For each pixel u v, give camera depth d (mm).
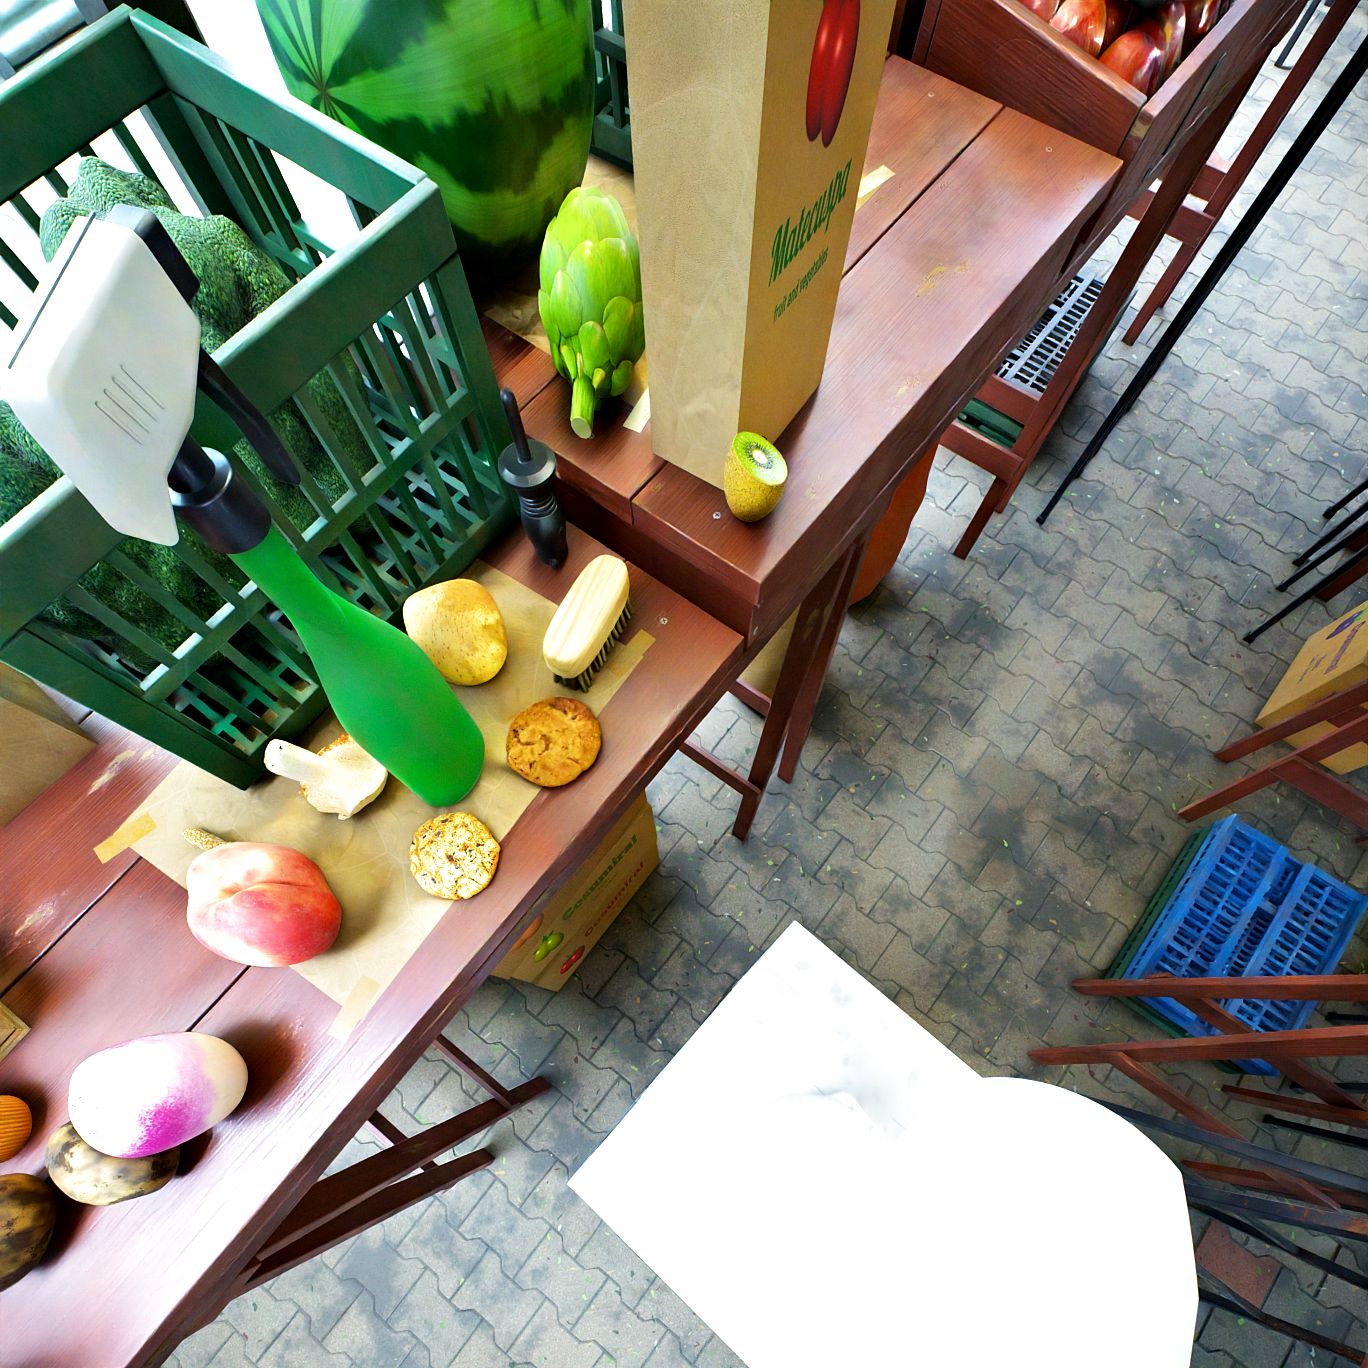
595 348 347
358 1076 344
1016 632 1397
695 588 428
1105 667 1375
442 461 426
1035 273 440
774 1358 486
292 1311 1091
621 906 1228
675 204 269
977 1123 188
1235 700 1354
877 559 1267
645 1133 525
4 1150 326
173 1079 283
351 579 404
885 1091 532
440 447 430
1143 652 1384
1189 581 1424
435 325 418
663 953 1234
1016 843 1282
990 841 1283
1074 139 455
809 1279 499
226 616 303
